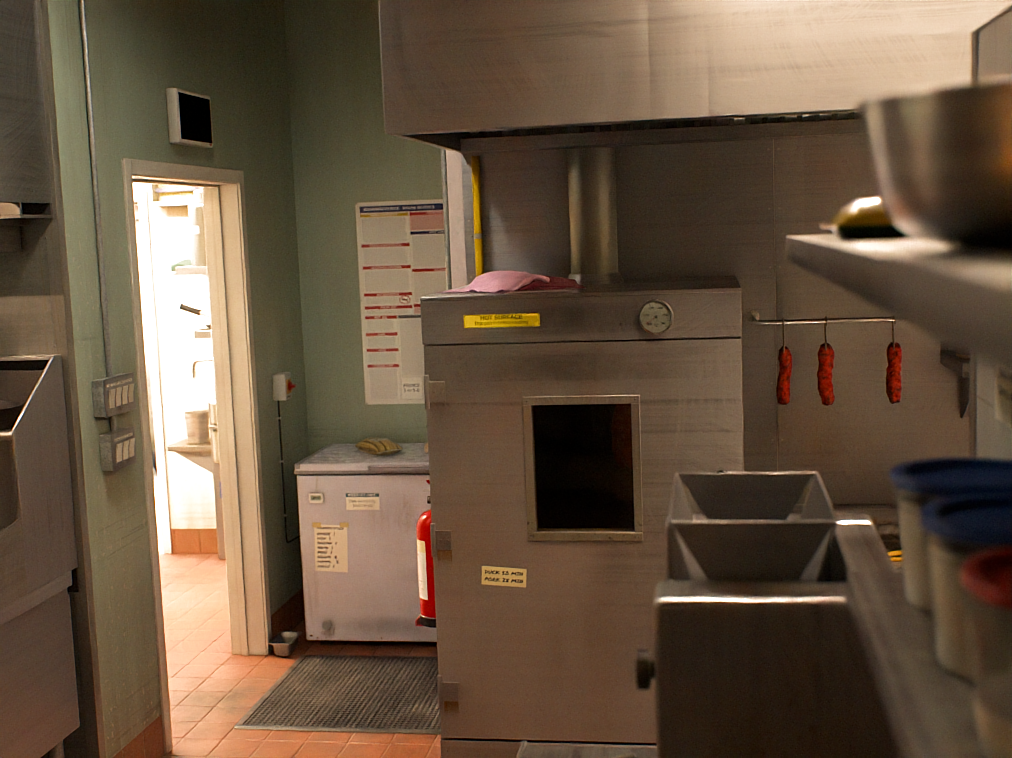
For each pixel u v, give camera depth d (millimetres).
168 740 4602
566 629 3413
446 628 3465
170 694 5199
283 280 5968
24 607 3706
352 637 5699
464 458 3400
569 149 4018
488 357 3357
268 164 5796
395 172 6065
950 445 3944
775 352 3993
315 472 5626
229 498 5580
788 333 3980
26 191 3761
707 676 1648
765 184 3937
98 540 4136
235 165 5393
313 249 6173
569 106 3039
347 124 6073
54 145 3902
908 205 956
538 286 3424
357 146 6078
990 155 885
